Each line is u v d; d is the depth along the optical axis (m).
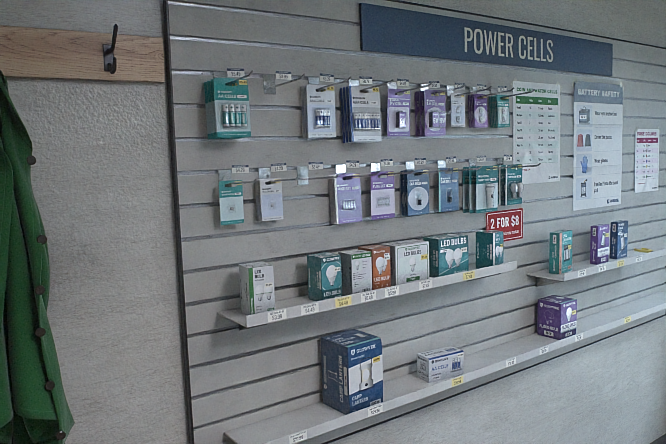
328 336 1.658
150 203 1.382
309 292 1.571
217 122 1.377
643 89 2.598
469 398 2.091
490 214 2.051
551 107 2.211
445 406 2.022
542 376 2.339
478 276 1.802
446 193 1.877
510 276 2.143
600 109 2.405
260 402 1.572
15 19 1.189
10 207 1.082
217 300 1.489
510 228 2.121
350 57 1.660
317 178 1.537
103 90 1.301
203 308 1.458
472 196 1.944
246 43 1.483
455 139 1.927
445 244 1.786
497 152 2.052
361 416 1.572
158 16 1.359
